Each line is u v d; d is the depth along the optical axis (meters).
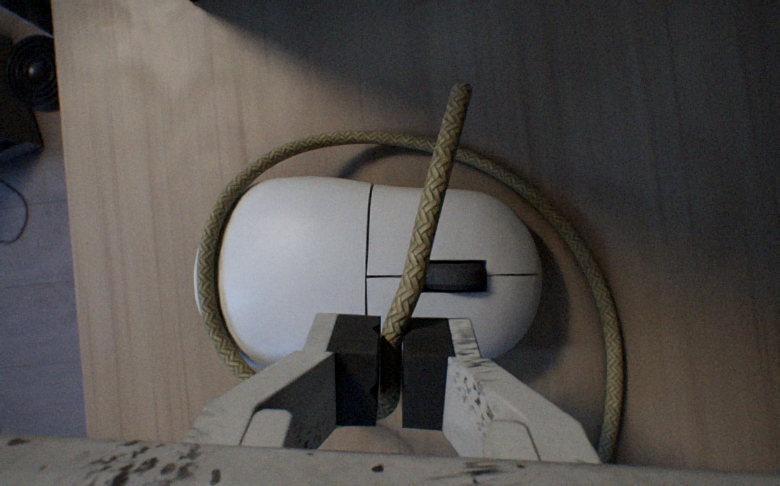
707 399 0.141
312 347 0.081
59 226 0.968
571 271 0.147
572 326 0.146
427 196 0.085
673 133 0.144
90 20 0.168
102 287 0.165
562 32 0.148
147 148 0.164
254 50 0.161
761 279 0.140
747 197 0.141
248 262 0.121
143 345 0.163
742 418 0.140
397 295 0.085
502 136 0.150
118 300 0.165
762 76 0.141
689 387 0.142
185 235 0.162
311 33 0.158
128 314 0.164
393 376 0.090
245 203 0.128
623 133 0.146
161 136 0.164
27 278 0.975
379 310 0.115
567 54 0.148
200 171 0.162
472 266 0.116
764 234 0.140
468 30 0.152
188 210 0.162
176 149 0.163
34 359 0.969
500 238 0.125
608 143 0.146
